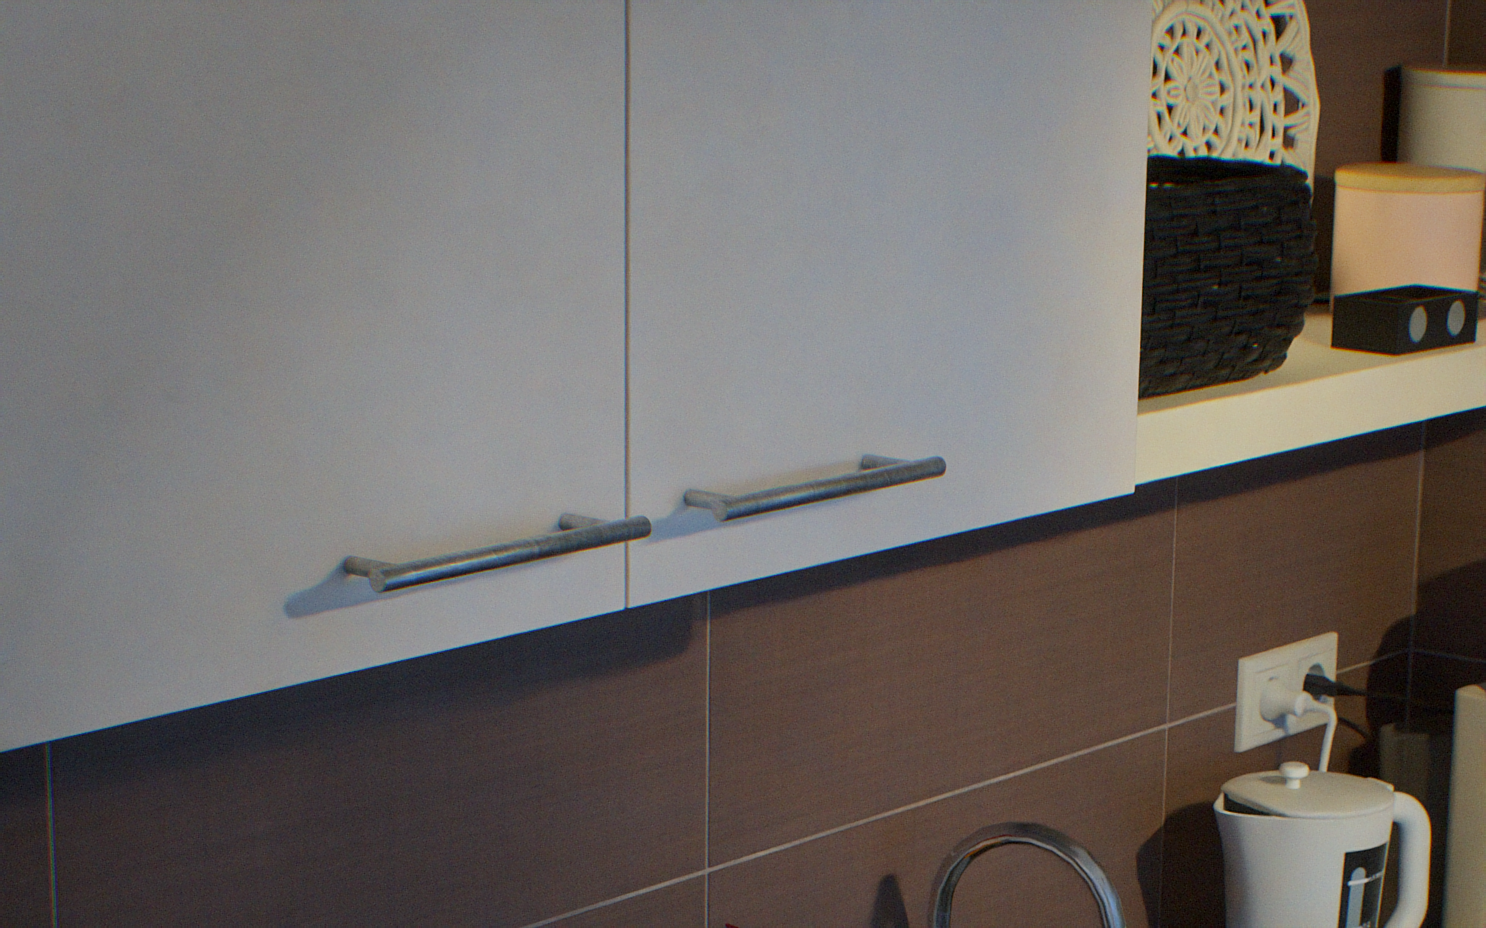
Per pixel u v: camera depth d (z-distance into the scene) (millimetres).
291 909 2486
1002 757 3106
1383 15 3368
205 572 1893
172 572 1876
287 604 1942
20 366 1777
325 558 1957
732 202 2163
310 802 2482
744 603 2803
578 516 2091
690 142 2124
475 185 1995
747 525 2226
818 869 2935
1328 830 3177
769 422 2225
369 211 1937
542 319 2055
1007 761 3113
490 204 2006
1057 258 2426
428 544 2016
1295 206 2828
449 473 2019
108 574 1843
